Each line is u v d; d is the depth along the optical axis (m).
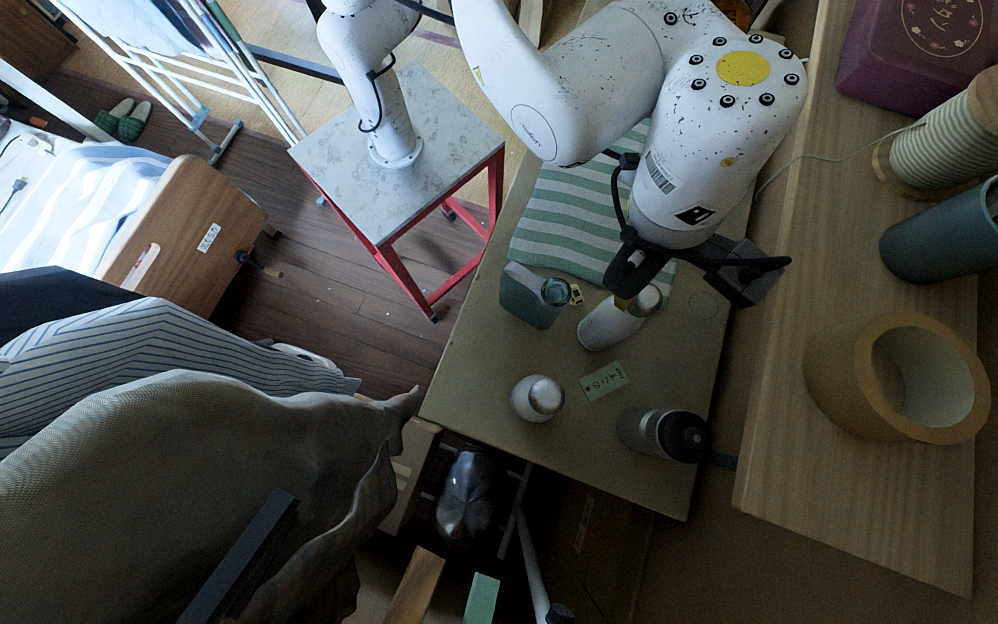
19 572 0.173
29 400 0.225
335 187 0.835
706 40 0.218
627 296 0.357
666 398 0.691
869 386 0.288
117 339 0.257
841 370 0.302
